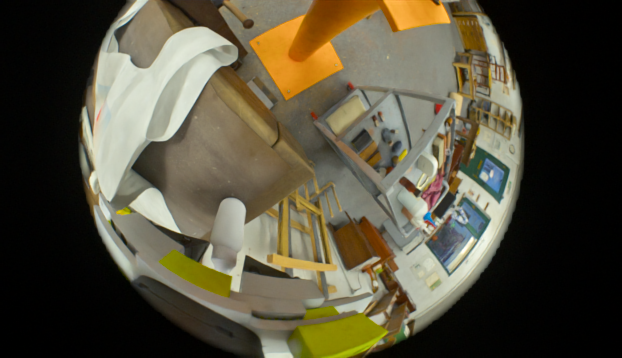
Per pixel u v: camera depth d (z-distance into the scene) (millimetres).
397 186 358
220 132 110
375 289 906
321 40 419
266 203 153
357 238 1208
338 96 1022
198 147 109
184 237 58
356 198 1542
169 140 98
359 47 894
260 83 872
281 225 713
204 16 162
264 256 583
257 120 117
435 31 877
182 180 116
